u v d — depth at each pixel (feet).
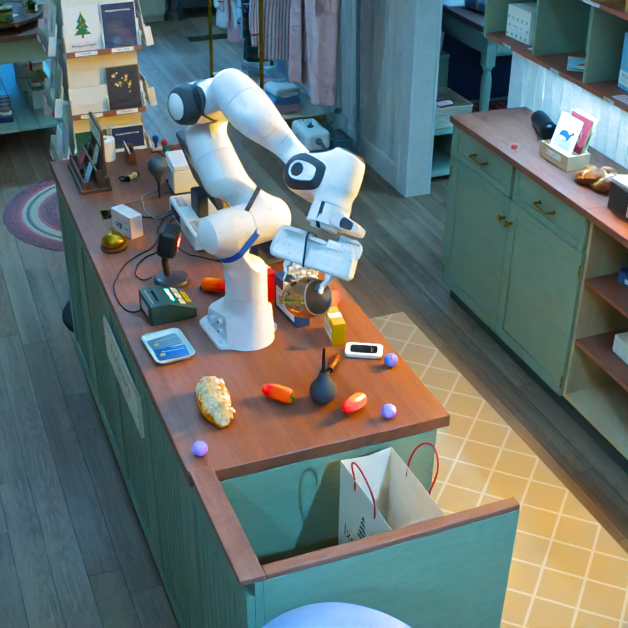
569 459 12.420
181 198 11.123
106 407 11.976
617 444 12.105
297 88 21.125
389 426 7.987
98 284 10.484
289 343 8.994
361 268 16.532
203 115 8.153
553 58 12.664
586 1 11.423
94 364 12.168
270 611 6.732
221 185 8.387
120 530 11.271
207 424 7.982
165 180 11.992
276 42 20.510
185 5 30.597
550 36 12.675
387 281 16.176
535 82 14.241
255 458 7.633
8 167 19.997
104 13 12.484
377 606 7.116
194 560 8.162
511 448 12.584
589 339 12.559
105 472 12.118
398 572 7.014
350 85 20.400
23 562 10.806
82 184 11.562
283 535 8.105
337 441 7.823
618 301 11.663
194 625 8.829
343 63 20.518
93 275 10.888
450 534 7.017
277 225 8.477
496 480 12.063
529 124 13.953
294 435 7.877
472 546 7.173
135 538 11.167
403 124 18.369
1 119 20.241
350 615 5.748
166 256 9.622
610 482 12.050
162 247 9.570
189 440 7.807
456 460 12.379
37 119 20.459
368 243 17.291
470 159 14.072
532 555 10.989
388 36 18.355
